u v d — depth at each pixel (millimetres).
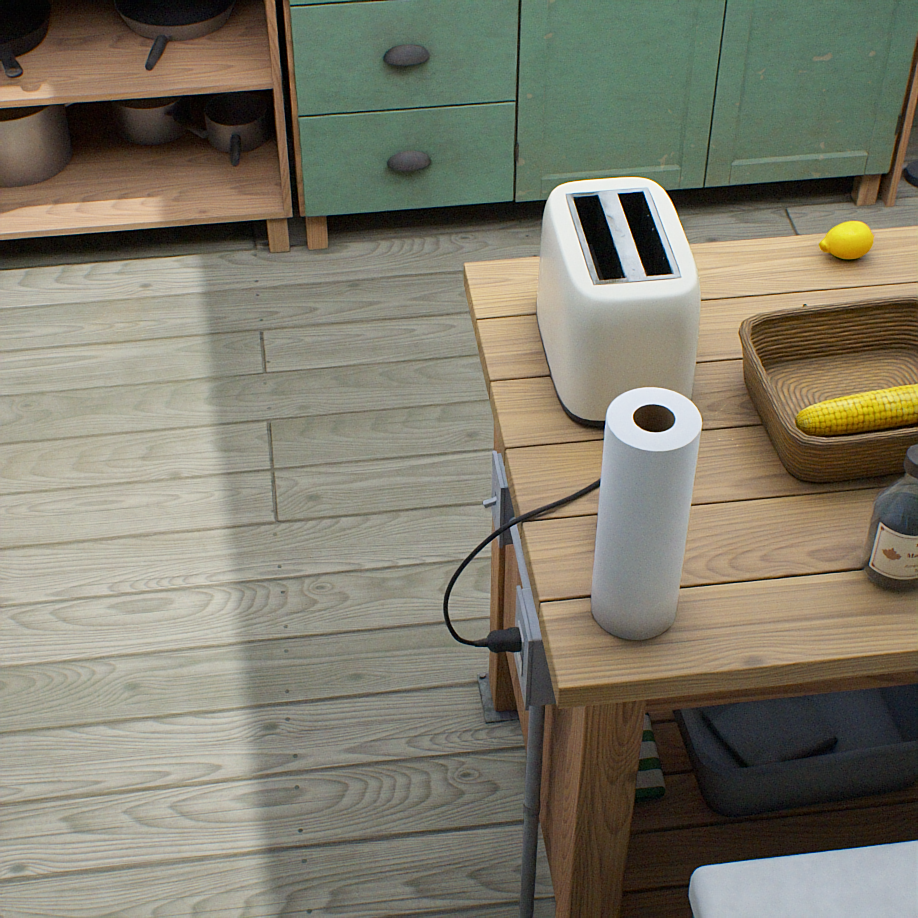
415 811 2666
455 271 3675
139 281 3647
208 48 3518
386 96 3447
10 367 3442
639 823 2391
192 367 3442
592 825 2010
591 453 2011
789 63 3527
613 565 1737
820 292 2234
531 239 3757
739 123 3614
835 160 3711
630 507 1668
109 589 3005
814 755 2471
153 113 3755
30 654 2897
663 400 1660
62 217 3616
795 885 1792
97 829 2642
